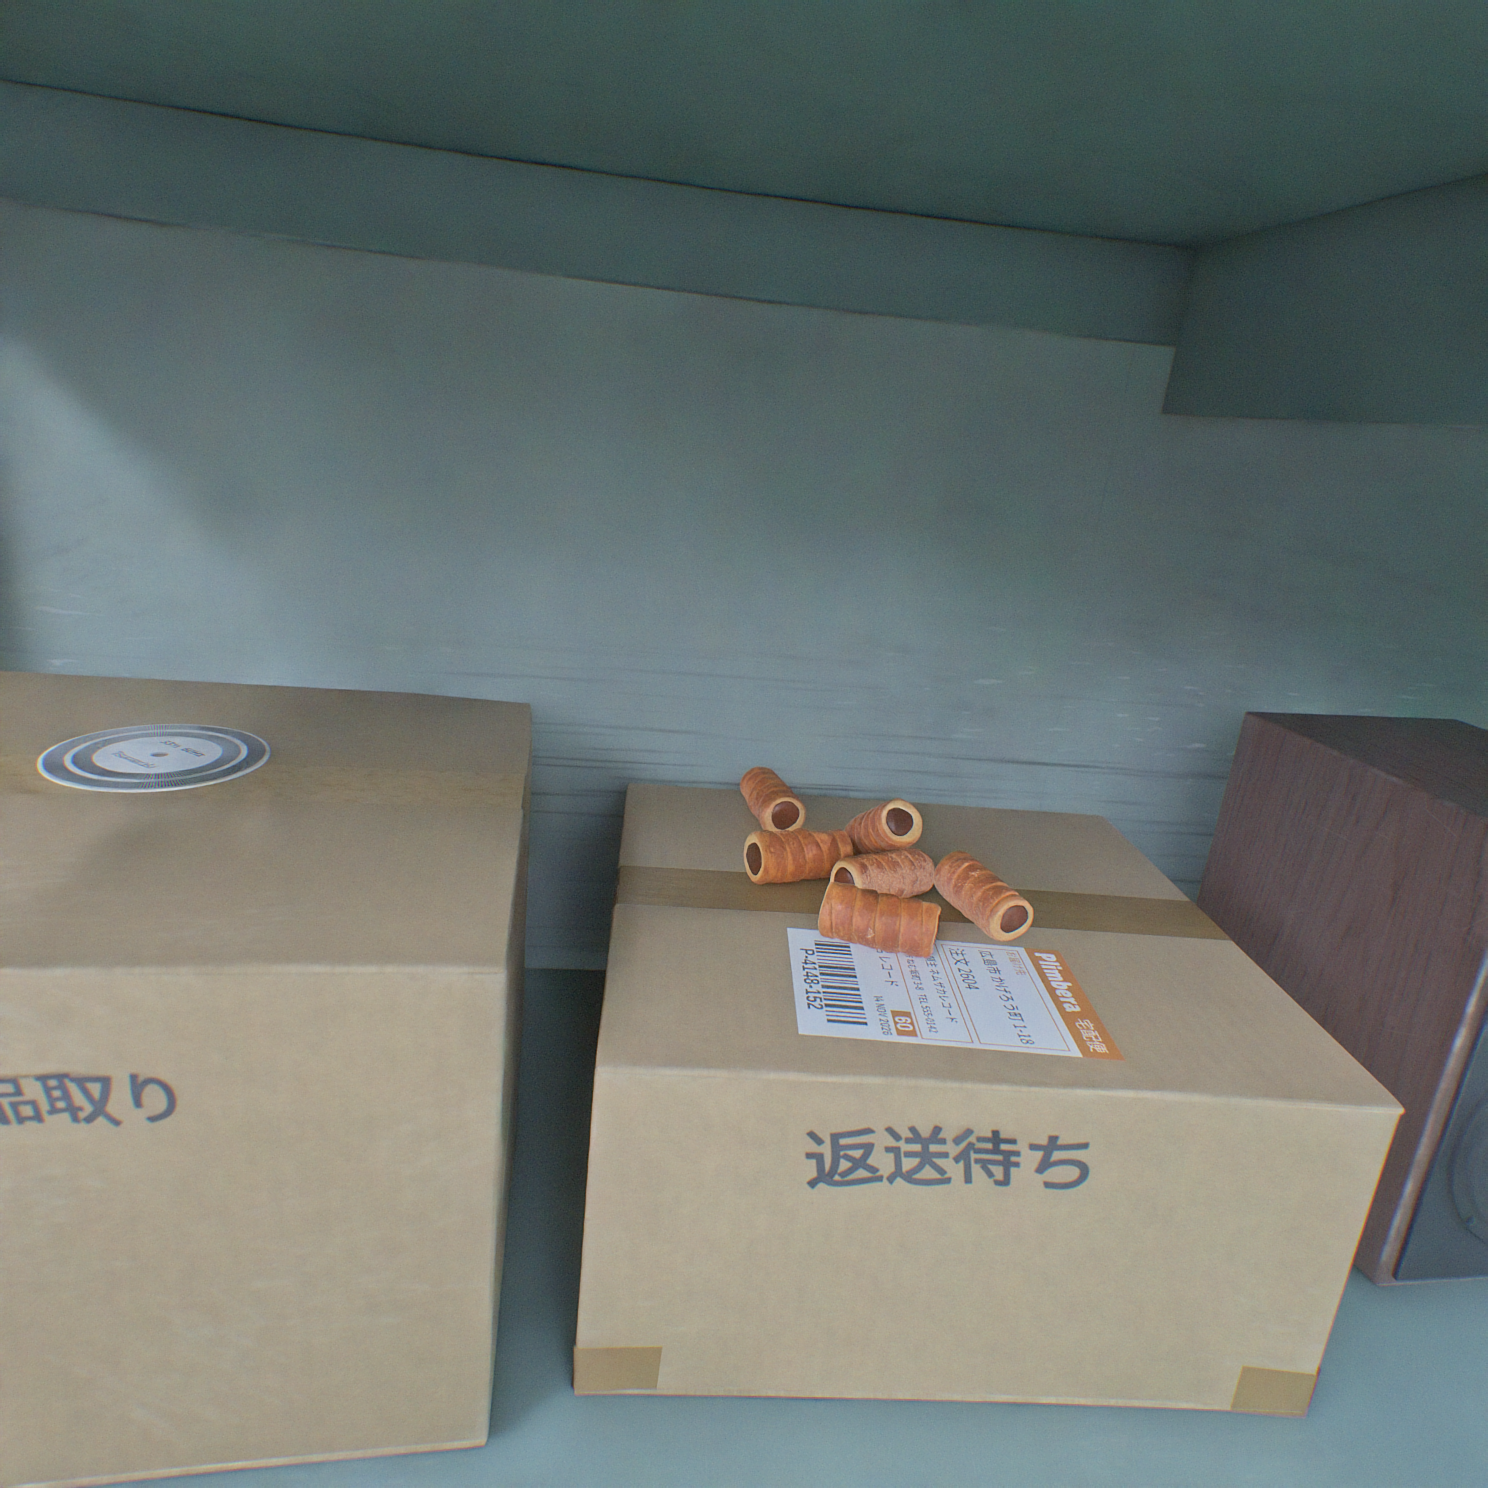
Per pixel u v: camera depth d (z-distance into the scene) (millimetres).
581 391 761
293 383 738
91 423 732
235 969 382
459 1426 466
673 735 854
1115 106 426
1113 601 861
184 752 567
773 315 760
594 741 847
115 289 709
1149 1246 495
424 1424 463
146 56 519
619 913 572
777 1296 489
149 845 464
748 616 829
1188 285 720
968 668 865
